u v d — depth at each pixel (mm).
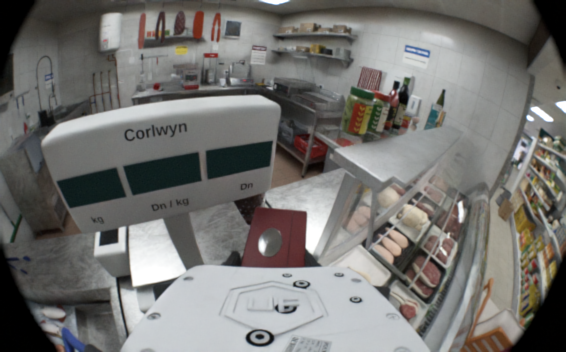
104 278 308
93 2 947
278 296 67
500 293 782
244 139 195
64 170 92
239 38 2928
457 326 314
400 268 690
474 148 989
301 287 73
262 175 234
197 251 252
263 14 2888
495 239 1572
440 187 1311
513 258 1132
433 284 544
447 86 1297
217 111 165
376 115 539
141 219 164
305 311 55
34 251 187
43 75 879
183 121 150
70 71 1430
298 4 2295
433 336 340
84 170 107
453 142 730
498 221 1944
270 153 223
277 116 204
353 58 2141
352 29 2025
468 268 576
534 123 1876
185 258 245
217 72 3053
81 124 103
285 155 3022
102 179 122
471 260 618
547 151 1046
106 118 118
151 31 1985
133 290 324
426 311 455
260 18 2907
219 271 87
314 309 55
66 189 97
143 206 160
